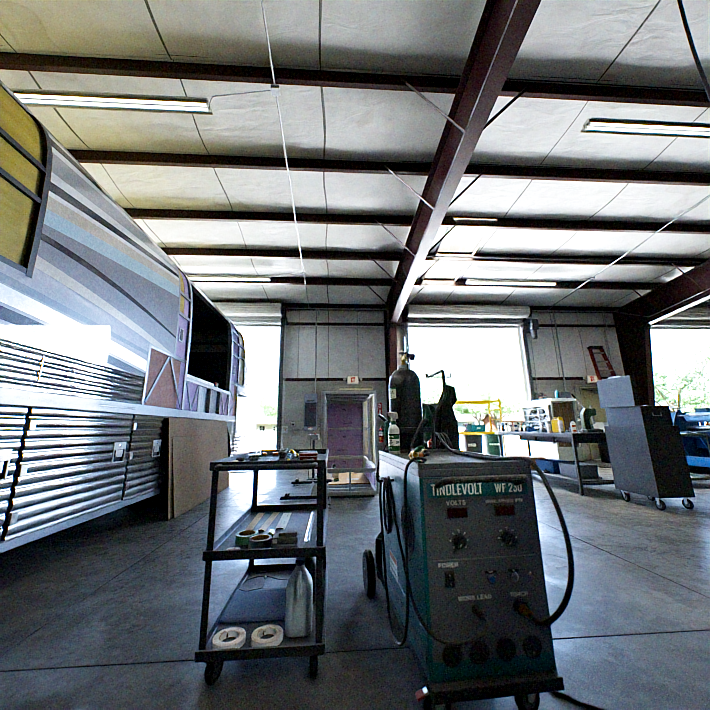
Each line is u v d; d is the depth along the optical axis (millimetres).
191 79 3991
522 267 8382
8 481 2054
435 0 3440
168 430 4055
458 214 6543
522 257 7765
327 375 9786
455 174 4438
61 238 2459
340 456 6396
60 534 3301
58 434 2429
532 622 1177
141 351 3481
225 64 4014
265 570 2090
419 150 5122
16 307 2106
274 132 4813
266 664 1434
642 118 4720
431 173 5356
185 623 1748
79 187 2679
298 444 9122
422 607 1187
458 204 6252
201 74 3943
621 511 3877
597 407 10074
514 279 8990
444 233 7060
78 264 2620
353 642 1574
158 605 1932
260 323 9772
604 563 2430
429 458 1653
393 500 1521
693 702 1208
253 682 1333
